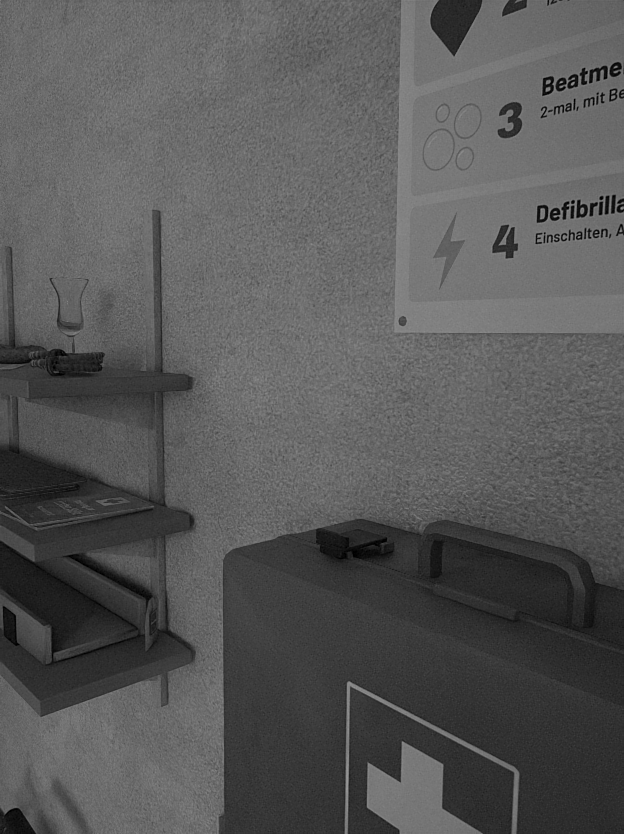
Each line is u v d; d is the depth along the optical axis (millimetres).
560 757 342
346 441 658
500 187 517
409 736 414
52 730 1276
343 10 623
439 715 397
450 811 395
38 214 1156
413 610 424
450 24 539
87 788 1175
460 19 532
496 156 517
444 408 572
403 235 587
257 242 736
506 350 525
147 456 943
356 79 617
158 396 896
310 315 683
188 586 888
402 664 415
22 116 1177
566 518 499
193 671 894
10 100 1211
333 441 672
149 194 891
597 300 469
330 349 666
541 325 500
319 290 671
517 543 428
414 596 447
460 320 551
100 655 850
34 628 828
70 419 1120
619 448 467
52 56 1074
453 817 394
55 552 741
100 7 951
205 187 799
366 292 626
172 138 842
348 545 512
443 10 542
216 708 860
